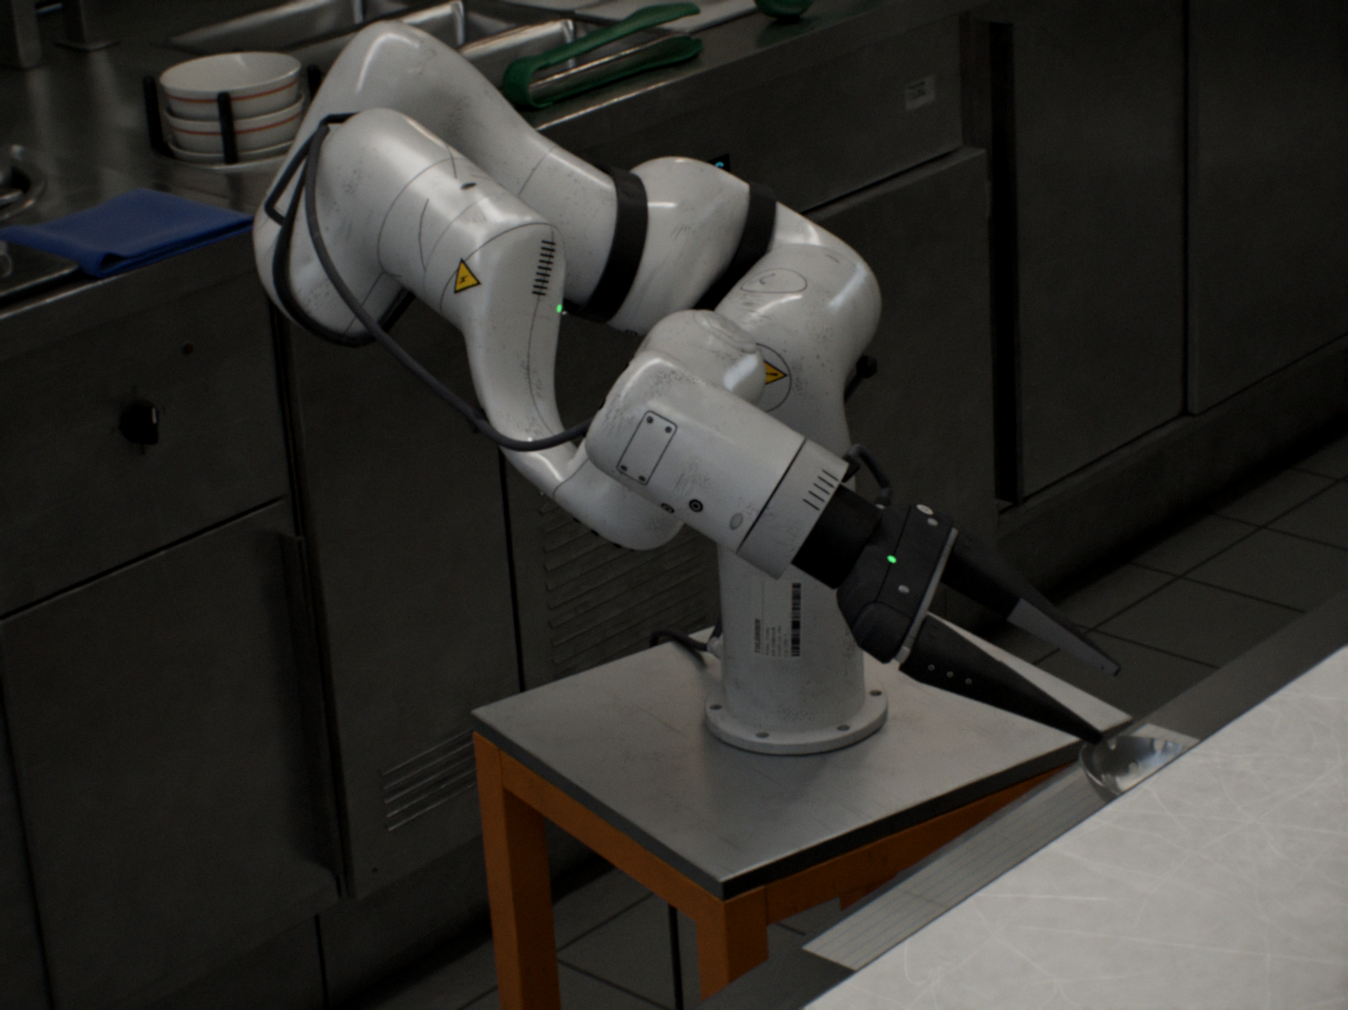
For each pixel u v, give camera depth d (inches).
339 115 75.96
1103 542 167.65
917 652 65.22
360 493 122.30
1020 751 82.34
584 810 82.48
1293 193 168.92
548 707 86.41
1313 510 172.38
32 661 112.25
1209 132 161.48
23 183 122.40
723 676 85.76
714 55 132.09
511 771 85.55
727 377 68.65
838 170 139.70
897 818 79.94
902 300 143.85
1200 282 164.03
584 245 79.85
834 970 64.89
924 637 65.38
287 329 117.94
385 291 75.52
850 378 142.27
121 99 131.46
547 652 132.46
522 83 125.30
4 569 110.31
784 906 78.70
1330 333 175.16
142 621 115.63
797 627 82.11
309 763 123.37
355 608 123.49
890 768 81.92
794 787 81.29
